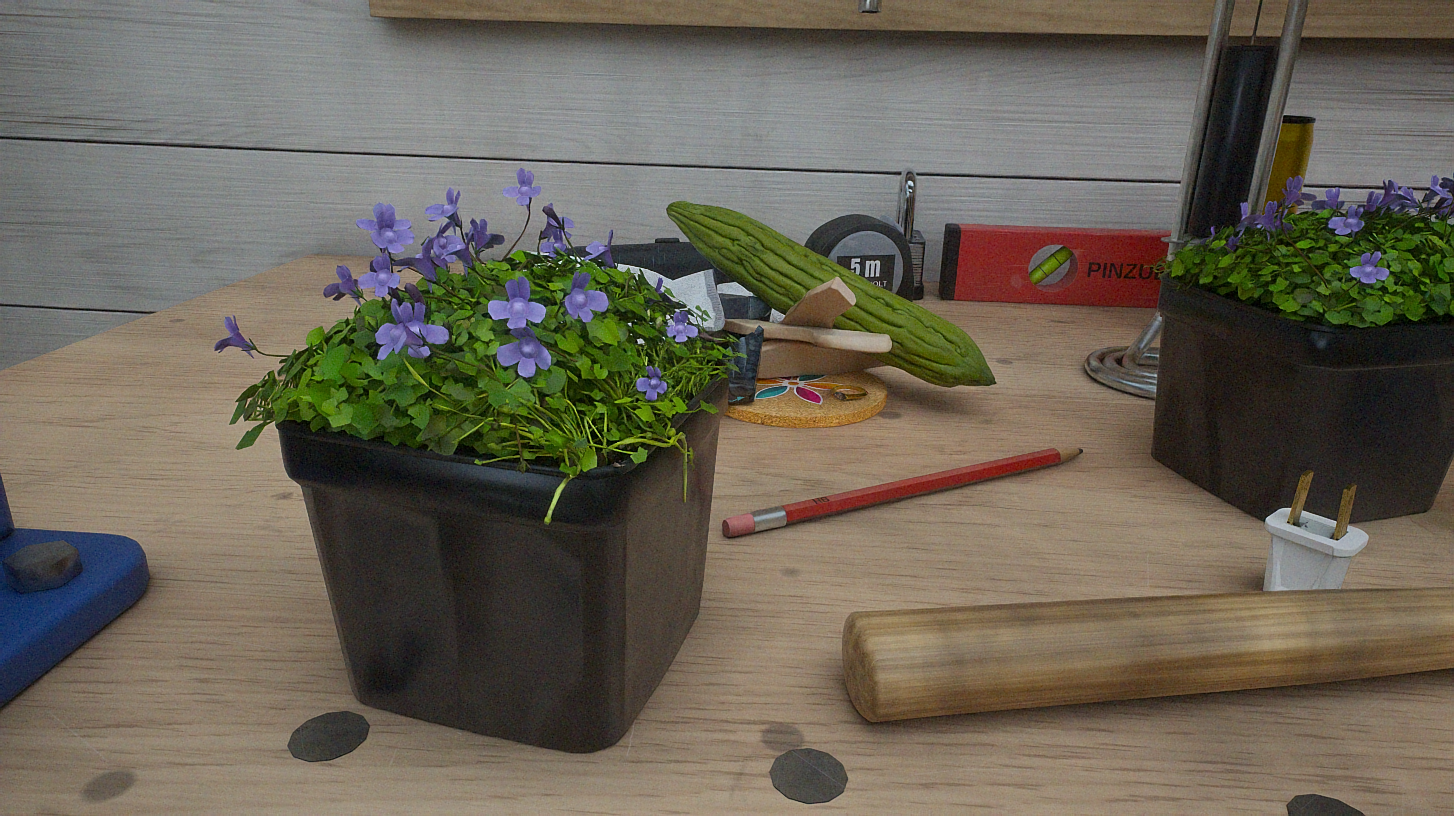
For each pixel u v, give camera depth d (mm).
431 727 248
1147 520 369
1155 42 687
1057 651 249
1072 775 237
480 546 221
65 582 282
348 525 231
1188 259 377
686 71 723
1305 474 304
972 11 671
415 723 249
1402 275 339
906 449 430
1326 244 346
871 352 436
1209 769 241
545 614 224
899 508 374
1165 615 261
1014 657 247
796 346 486
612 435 209
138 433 426
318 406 202
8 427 429
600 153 749
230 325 227
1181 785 235
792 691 265
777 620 298
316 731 245
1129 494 391
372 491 222
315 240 795
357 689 254
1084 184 724
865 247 604
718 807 224
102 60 761
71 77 768
